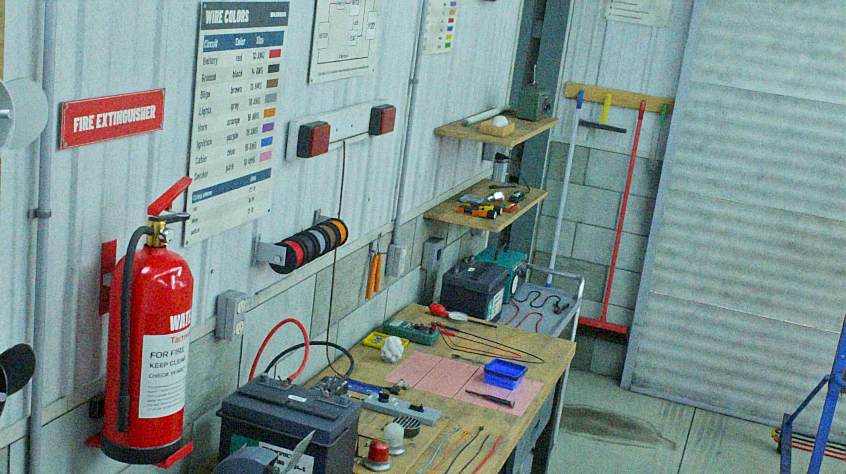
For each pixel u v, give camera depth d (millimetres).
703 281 5408
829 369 5275
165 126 2042
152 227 1873
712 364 5458
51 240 1779
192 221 2195
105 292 1947
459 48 3731
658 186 5461
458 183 4080
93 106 1799
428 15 3318
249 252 2498
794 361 5325
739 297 5360
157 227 1873
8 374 1582
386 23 3004
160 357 1887
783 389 5371
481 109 4149
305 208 2753
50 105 1666
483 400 2995
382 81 3088
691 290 5439
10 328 1728
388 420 2757
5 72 1594
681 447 5008
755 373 5395
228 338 2391
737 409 5469
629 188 5449
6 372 1575
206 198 2231
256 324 2601
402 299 3689
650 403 5478
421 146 3534
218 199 2281
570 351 3476
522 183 5580
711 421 5354
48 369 1849
